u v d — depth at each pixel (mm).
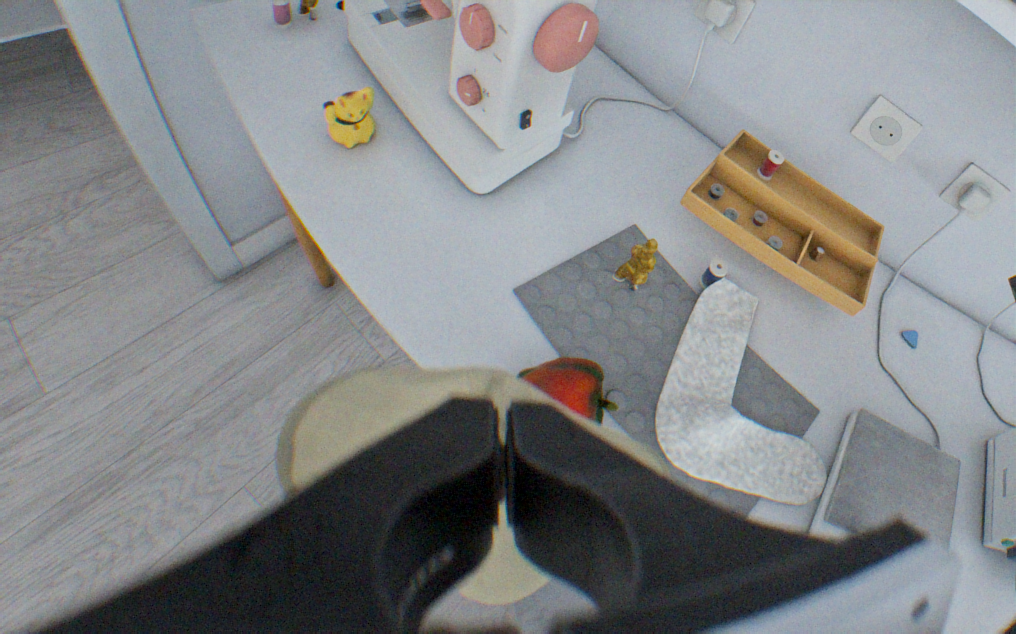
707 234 616
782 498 371
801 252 576
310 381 436
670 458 345
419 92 384
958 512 454
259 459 286
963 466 521
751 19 697
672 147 702
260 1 320
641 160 641
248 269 452
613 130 647
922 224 764
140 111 221
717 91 754
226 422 278
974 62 652
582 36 405
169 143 271
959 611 334
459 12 358
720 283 534
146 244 299
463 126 401
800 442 435
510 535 61
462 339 307
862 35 671
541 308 385
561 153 552
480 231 398
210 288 370
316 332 501
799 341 564
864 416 491
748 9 682
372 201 323
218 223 381
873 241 706
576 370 319
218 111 348
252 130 250
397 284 294
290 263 534
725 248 616
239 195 419
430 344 281
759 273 618
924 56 664
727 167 608
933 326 731
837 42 682
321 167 297
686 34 729
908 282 788
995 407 638
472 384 62
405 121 410
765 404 458
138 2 195
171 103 268
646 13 732
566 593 302
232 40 269
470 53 372
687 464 348
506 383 68
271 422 337
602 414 333
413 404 56
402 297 290
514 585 75
